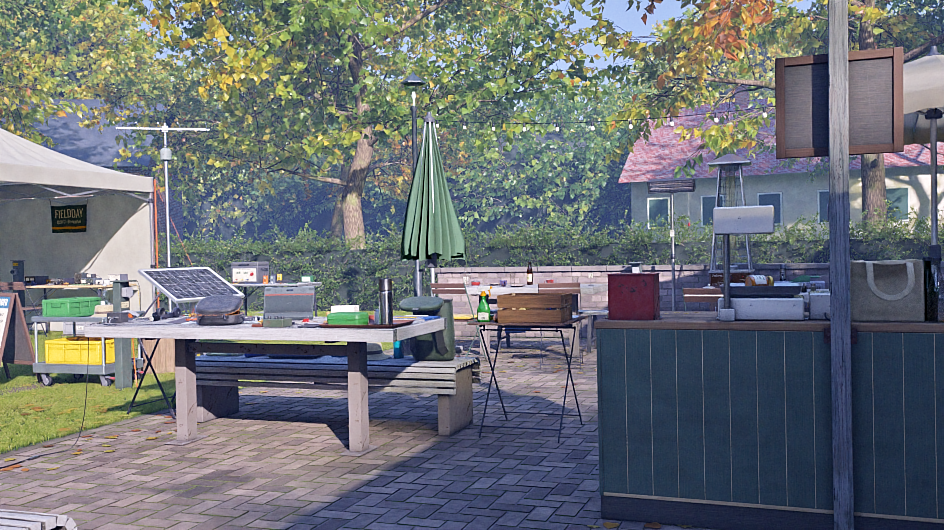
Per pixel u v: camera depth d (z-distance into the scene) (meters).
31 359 8.376
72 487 4.628
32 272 14.022
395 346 6.013
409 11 27.700
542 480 4.553
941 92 5.977
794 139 3.579
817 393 3.577
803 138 3.568
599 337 3.870
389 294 4.869
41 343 12.011
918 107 6.092
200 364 6.239
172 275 10.021
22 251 14.069
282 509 4.133
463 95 23.406
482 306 5.572
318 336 4.912
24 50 47.799
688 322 3.740
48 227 13.886
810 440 3.591
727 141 20.607
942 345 3.422
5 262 14.192
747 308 3.721
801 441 3.603
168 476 4.803
